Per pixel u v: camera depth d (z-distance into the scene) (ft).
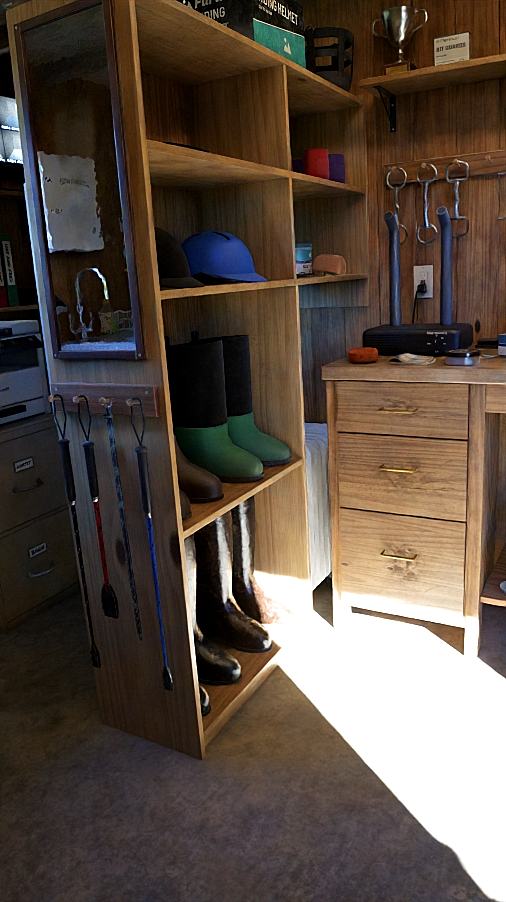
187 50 5.263
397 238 6.996
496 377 5.699
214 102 6.194
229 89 6.086
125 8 4.009
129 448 4.925
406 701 6.007
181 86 6.228
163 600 5.159
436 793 4.899
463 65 6.325
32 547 7.898
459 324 6.969
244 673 6.224
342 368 6.390
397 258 7.046
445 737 5.496
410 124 7.325
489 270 7.323
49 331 5.028
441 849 4.399
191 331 6.694
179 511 4.889
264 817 4.793
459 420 5.996
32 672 6.837
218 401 6.070
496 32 6.657
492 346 7.028
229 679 6.045
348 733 5.639
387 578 6.777
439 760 5.238
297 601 7.211
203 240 5.776
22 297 9.199
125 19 4.029
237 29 5.556
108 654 5.662
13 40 4.500
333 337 8.458
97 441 5.070
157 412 4.647
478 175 7.120
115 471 4.897
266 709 6.035
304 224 8.187
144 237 4.379
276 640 6.757
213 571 6.531
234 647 6.637
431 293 7.692
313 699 6.134
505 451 7.475
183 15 4.527
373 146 7.591
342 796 4.943
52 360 5.090
